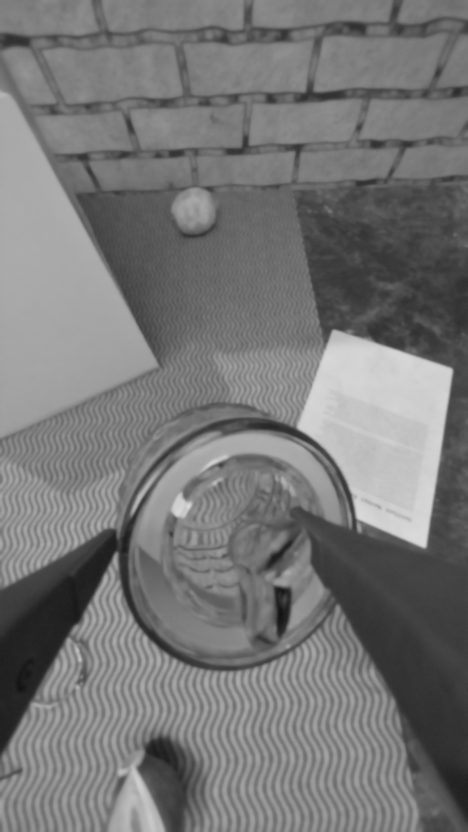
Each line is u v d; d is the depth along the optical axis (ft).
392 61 1.896
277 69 1.900
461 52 1.875
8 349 0.905
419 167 2.523
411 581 0.167
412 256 1.741
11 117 0.502
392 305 1.594
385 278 1.673
